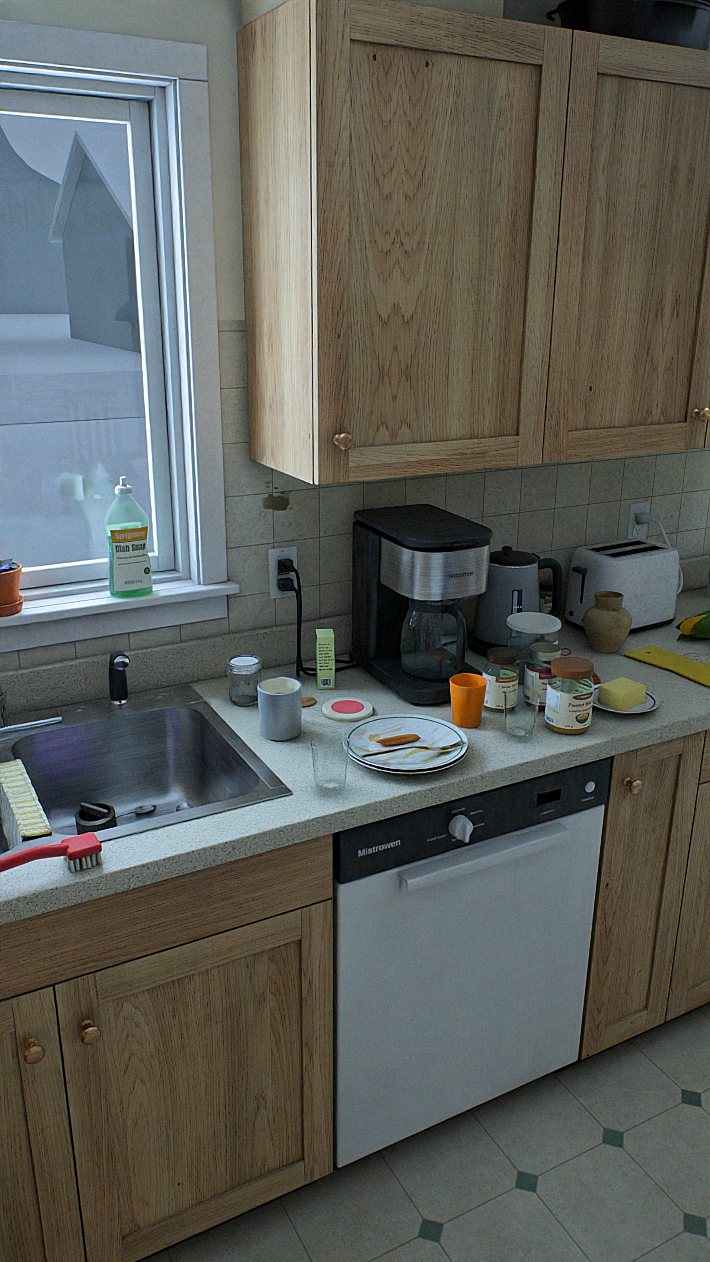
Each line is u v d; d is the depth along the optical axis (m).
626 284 1.915
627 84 1.779
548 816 1.838
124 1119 1.592
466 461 1.851
